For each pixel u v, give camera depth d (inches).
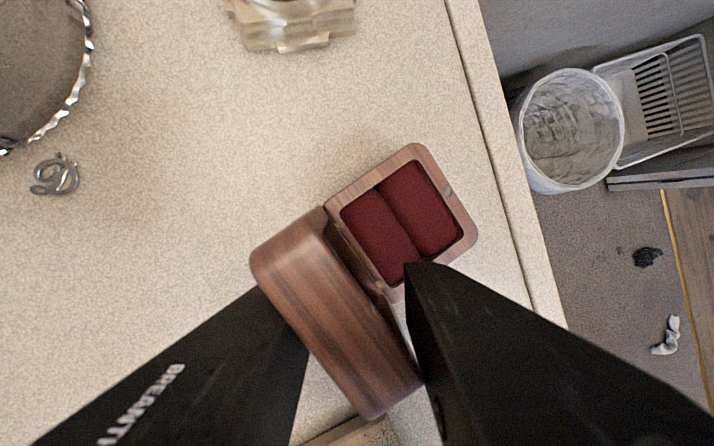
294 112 5.78
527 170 29.61
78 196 5.27
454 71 6.25
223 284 5.75
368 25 5.91
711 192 52.63
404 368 2.81
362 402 2.82
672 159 44.17
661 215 51.19
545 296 6.92
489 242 6.61
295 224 2.74
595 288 49.88
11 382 5.27
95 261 5.37
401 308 6.36
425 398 6.57
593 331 50.31
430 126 6.23
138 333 5.56
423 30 6.09
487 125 6.44
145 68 5.32
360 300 2.70
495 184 6.58
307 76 5.78
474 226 5.24
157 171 5.45
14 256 5.16
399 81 6.07
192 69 5.45
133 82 5.30
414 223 5.09
